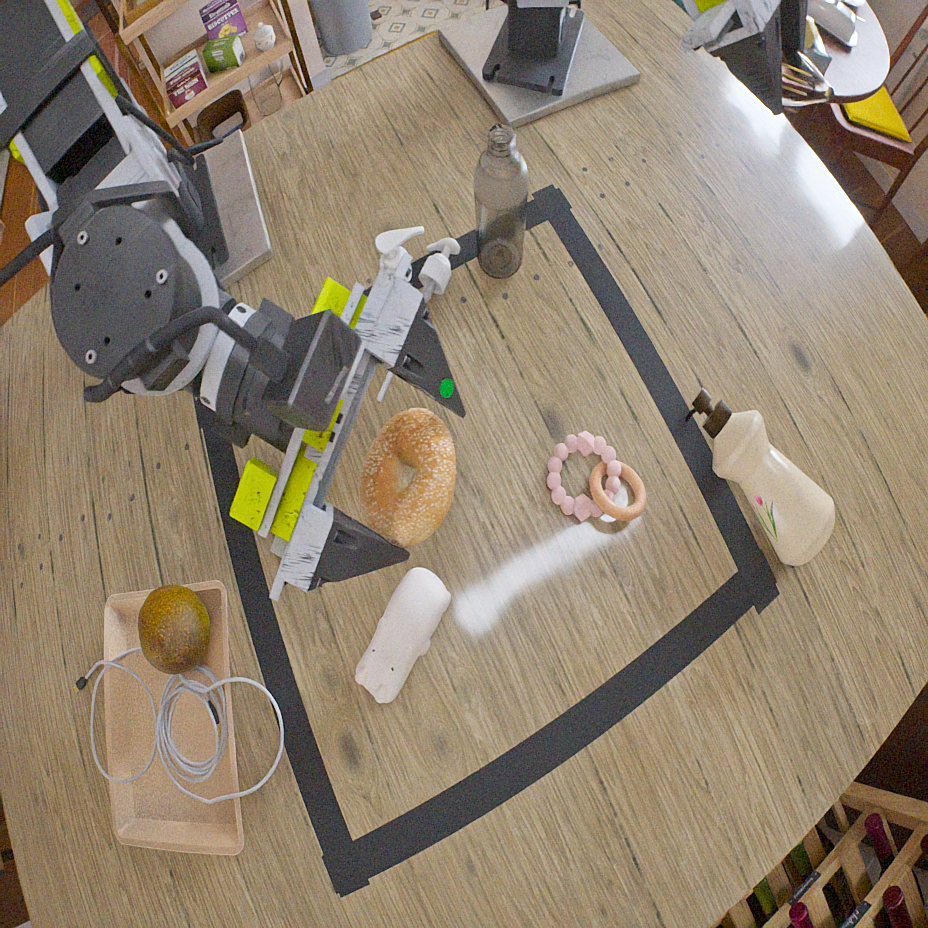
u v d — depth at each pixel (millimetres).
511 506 453
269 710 409
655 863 352
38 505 483
